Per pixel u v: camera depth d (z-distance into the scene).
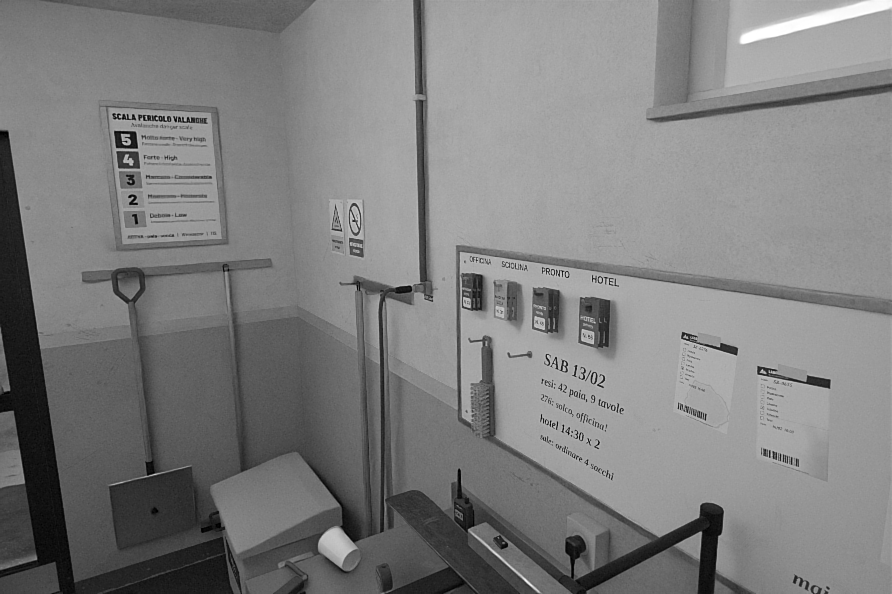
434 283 1.677
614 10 1.015
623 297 1.046
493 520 1.495
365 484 2.232
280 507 2.363
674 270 0.965
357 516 2.474
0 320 2.366
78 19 2.283
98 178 2.395
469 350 1.520
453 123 1.500
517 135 1.281
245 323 2.805
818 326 0.762
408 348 1.871
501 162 1.342
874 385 0.713
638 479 1.061
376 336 2.088
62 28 2.260
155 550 2.731
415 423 1.885
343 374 2.437
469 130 1.441
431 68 1.566
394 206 1.850
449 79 1.495
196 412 2.741
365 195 2.040
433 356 1.729
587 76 1.086
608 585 1.182
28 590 2.558
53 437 2.441
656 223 0.986
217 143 2.609
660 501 1.022
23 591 2.548
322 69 2.273
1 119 2.200
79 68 2.307
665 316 0.971
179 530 2.749
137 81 2.420
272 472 2.645
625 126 1.021
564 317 1.188
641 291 1.009
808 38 0.860
